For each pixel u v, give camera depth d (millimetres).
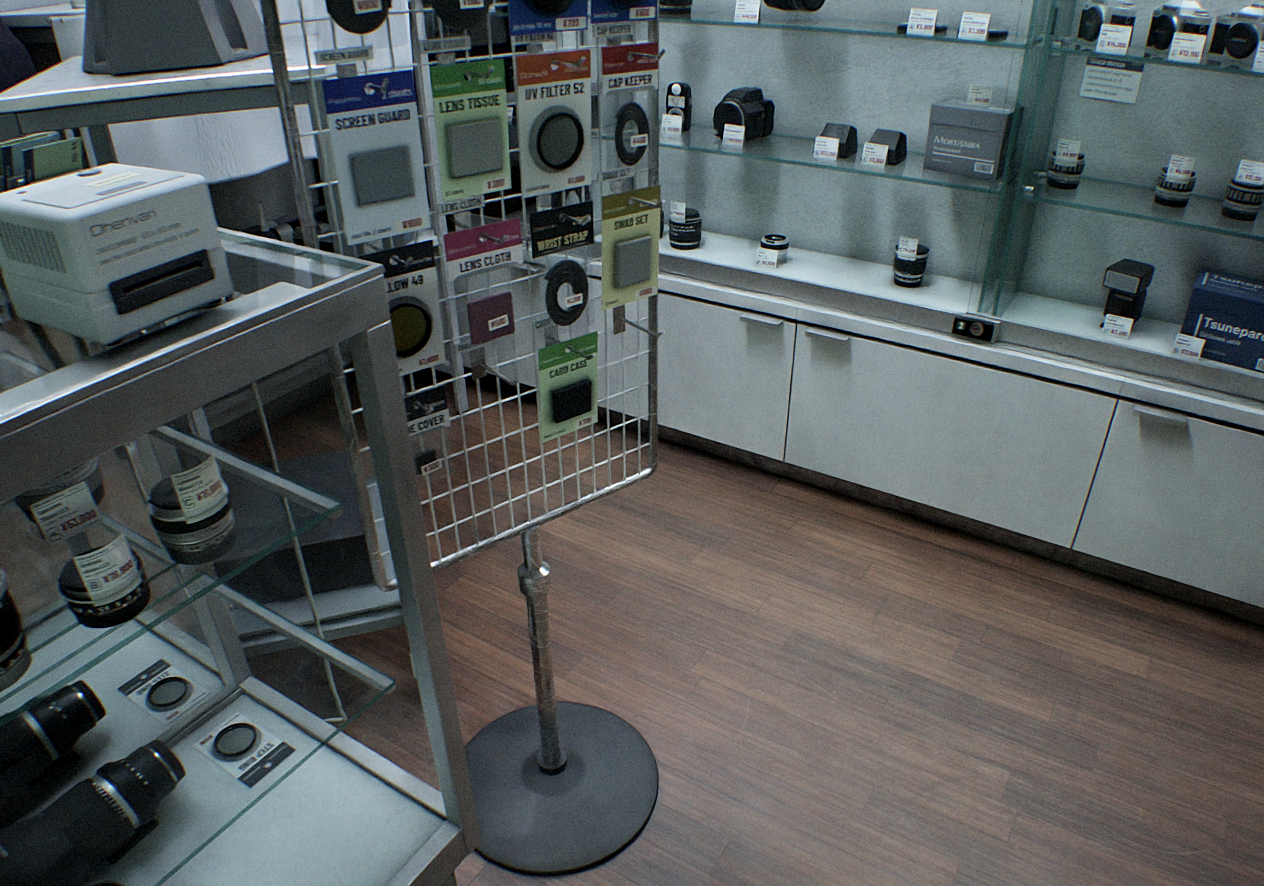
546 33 826
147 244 537
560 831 1264
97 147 1266
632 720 1473
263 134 1612
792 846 1264
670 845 1268
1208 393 1494
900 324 1747
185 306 573
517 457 2199
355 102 698
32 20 1332
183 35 969
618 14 846
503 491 2069
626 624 1677
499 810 1294
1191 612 1684
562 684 1544
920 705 1495
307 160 2213
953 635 1642
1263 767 1355
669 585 1775
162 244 546
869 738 1435
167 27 959
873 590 1757
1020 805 1314
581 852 1240
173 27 962
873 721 1466
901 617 1687
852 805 1323
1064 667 1565
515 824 1274
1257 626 1644
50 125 904
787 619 1686
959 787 1347
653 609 1713
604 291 979
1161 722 1446
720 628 1666
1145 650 1597
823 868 1232
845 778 1367
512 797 1309
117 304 528
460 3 713
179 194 547
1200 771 1355
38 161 715
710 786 1357
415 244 786
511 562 1840
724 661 1591
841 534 1919
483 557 1855
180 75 947
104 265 515
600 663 1588
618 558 1851
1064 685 1527
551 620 1687
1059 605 1710
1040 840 1260
